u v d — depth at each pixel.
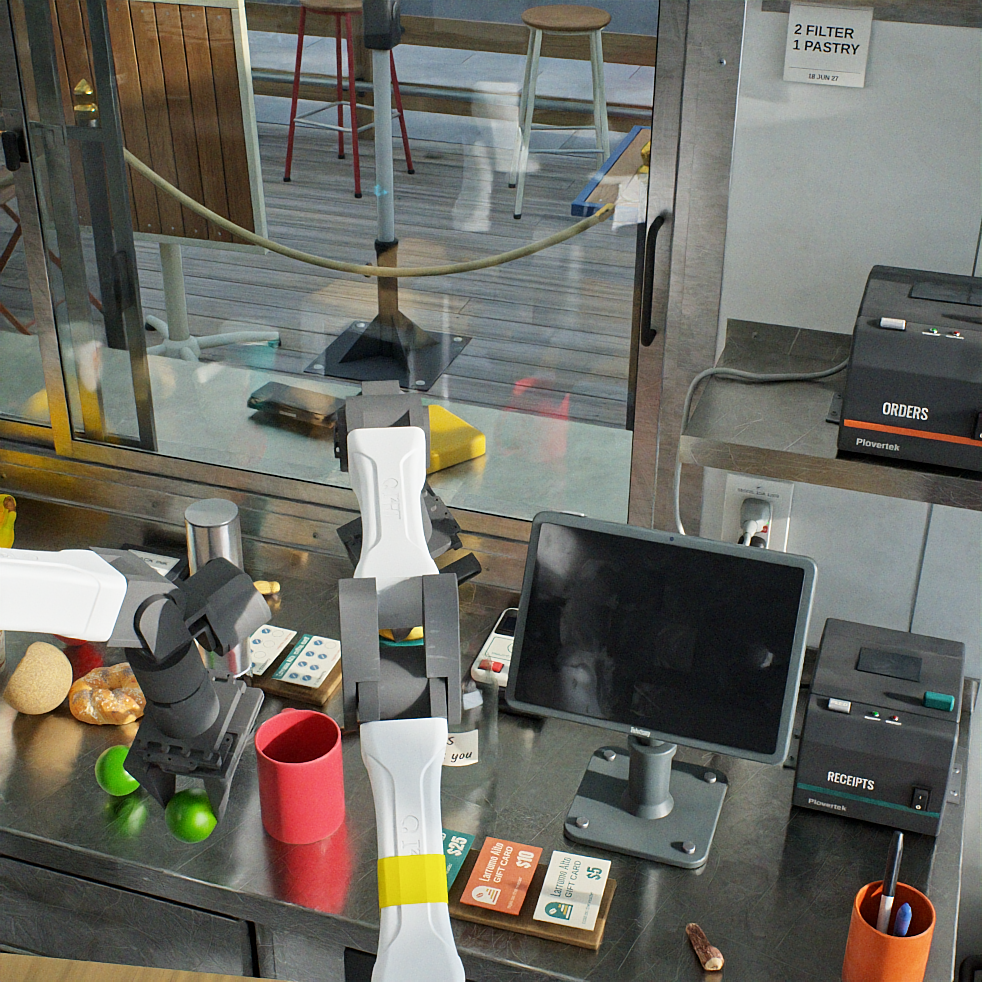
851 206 1.388
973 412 1.233
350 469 1.254
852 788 1.418
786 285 1.444
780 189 1.401
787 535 1.572
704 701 1.316
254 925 1.492
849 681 1.437
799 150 1.379
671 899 1.348
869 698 1.417
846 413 1.269
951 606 1.550
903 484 1.264
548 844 1.408
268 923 1.359
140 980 1.231
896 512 1.519
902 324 1.235
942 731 1.376
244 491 1.793
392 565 1.127
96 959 1.468
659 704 1.327
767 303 1.459
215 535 1.405
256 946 1.485
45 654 1.544
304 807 1.383
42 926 1.471
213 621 1.242
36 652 1.541
